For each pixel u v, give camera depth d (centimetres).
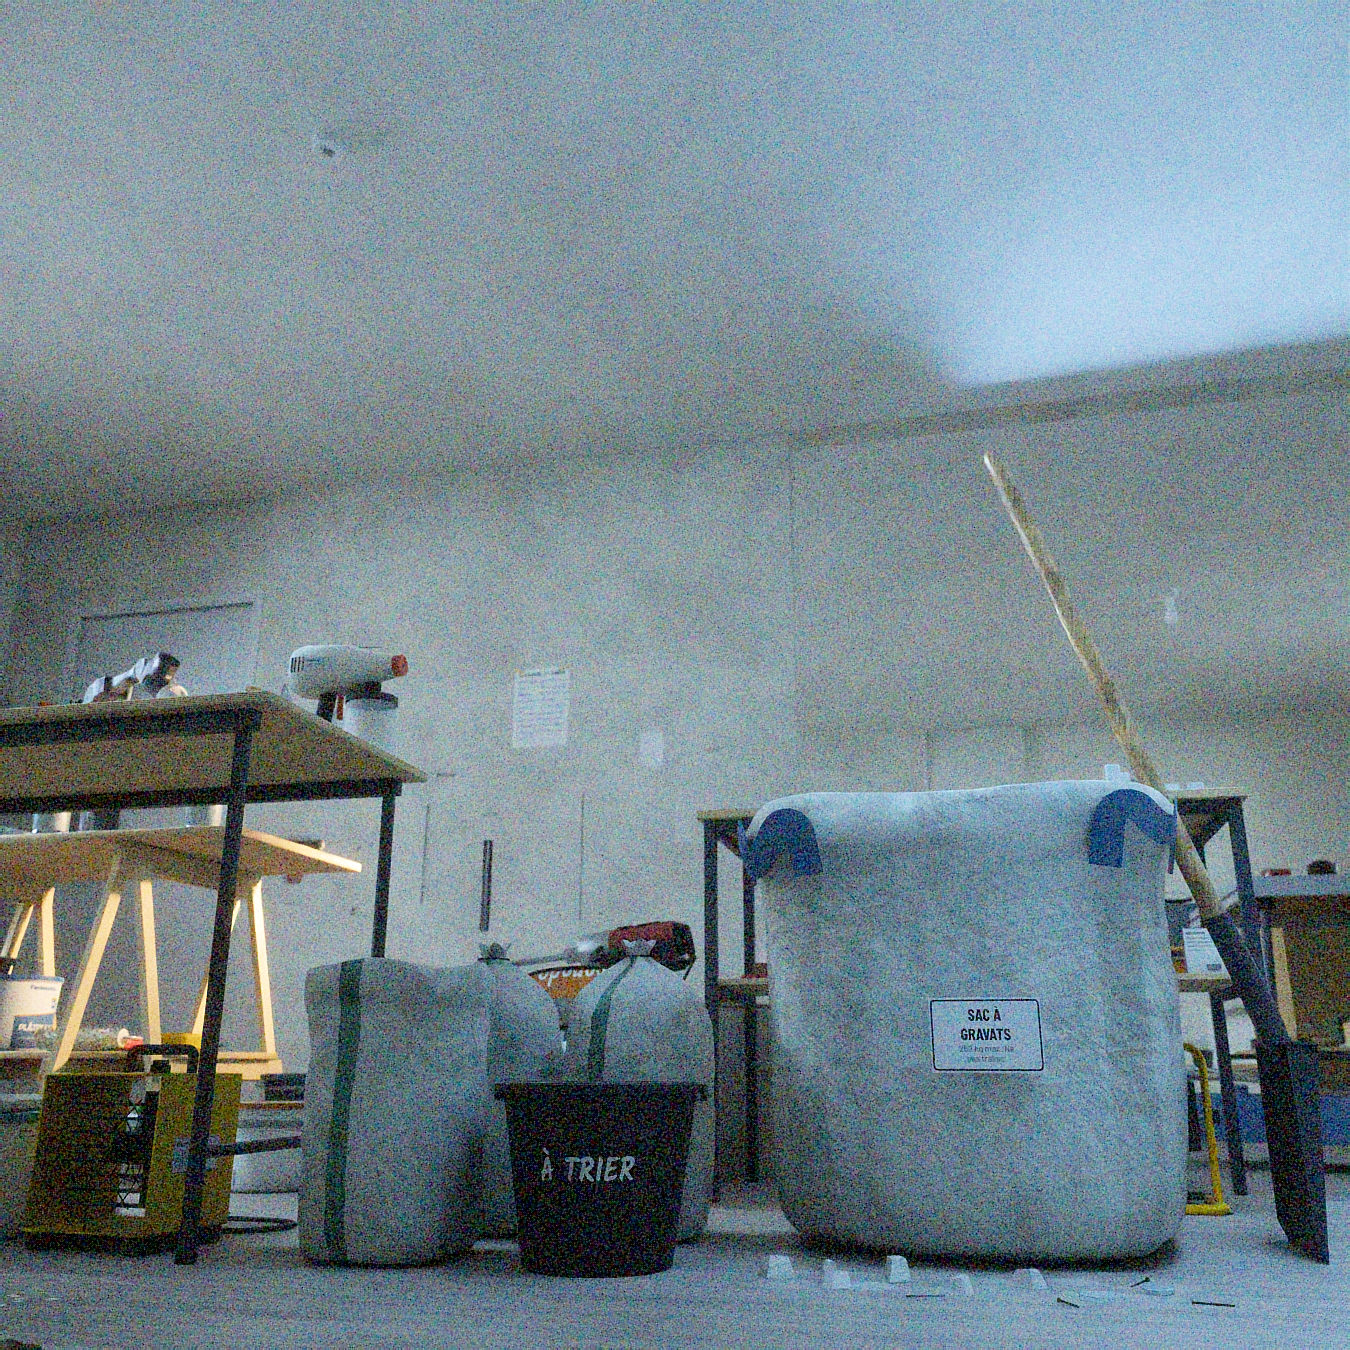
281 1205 237.8
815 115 306.6
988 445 469.3
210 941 461.5
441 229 348.9
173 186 332.4
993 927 177.4
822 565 582.5
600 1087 160.4
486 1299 143.5
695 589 450.7
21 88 299.3
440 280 371.6
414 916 439.6
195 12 277.4
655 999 197.6
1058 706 809.8
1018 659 716.3
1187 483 499.4
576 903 426.8
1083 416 448.0
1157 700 795.7
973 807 180.2
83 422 454.9
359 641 477.8
